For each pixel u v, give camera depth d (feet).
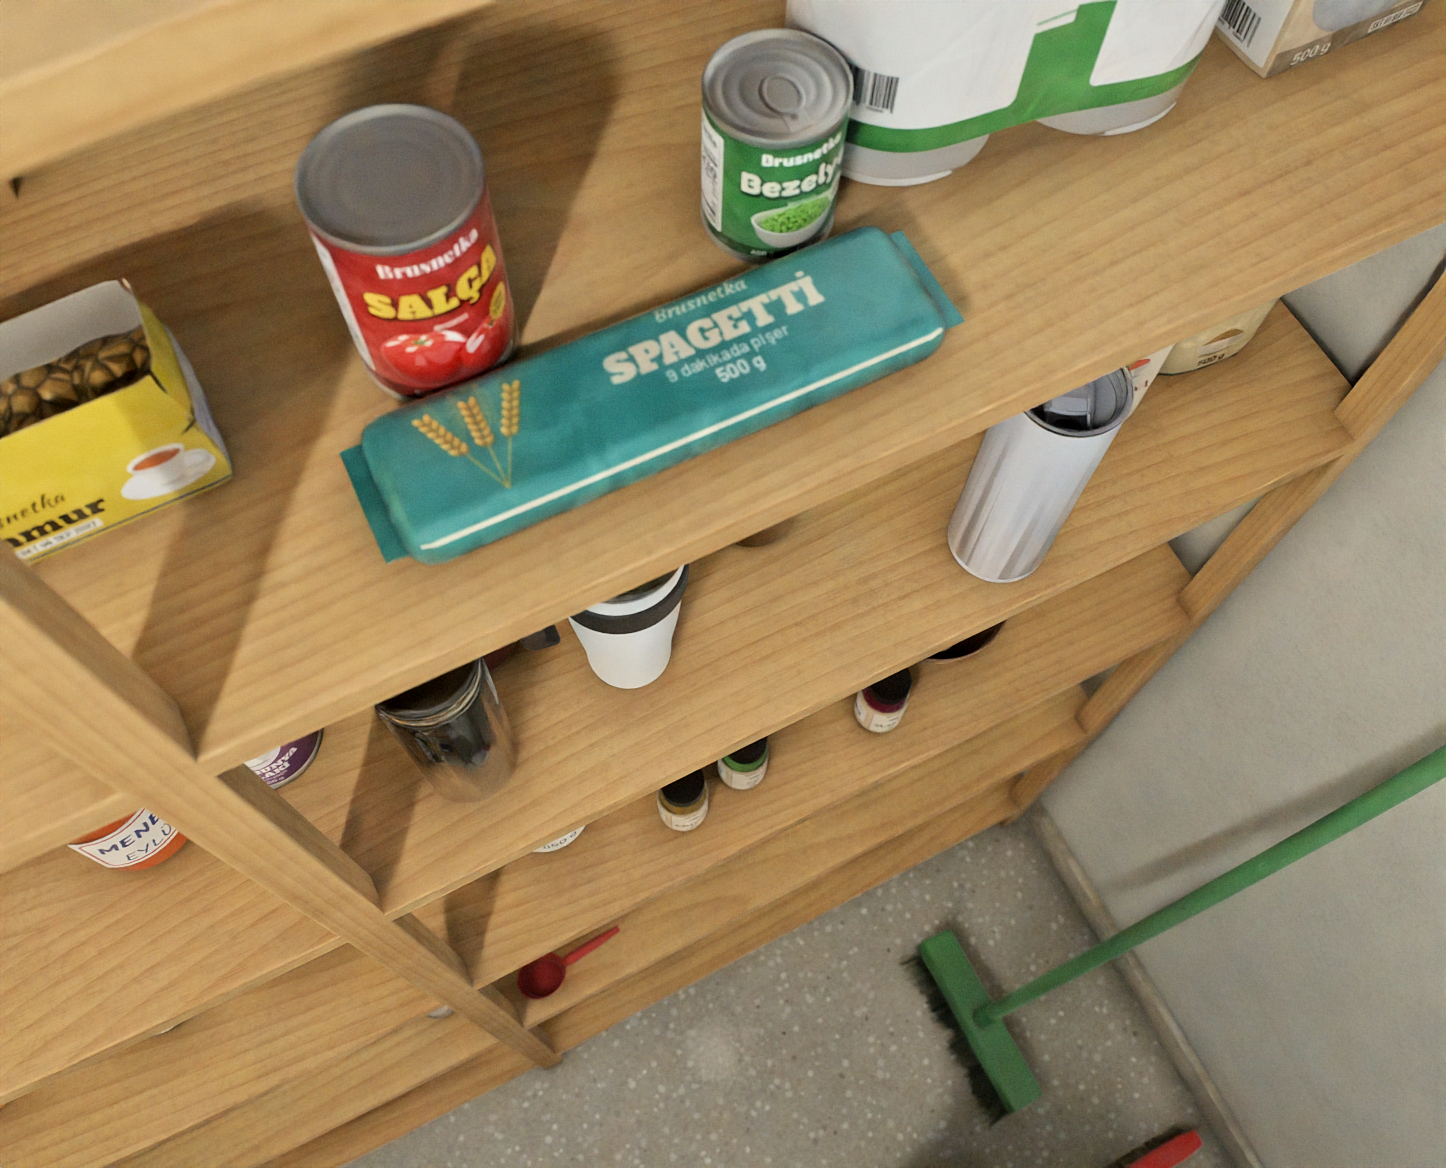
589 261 2.015
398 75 2.181
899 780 5.300
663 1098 6.273
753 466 1.857
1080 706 5.455
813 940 6.611
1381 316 3.189
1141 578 4.339
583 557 1.788
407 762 2.804
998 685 4.162
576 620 2.454
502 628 1.747
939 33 1.792
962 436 1.949
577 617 2.432
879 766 4.036
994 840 6.853
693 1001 6.472
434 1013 4.692
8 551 1.251
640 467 1.777
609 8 2.258
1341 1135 5.093
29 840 1.611
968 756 5.350
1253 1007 5.405
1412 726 3.718
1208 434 3.204
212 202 2.055
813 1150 6.181
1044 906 6.706
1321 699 4.088
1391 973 4.317
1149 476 3.148
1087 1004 6.494
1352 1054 4.772
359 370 1.918
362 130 1.665
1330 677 3.998
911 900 6.708
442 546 1.712
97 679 1.376
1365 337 3.271
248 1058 3.633
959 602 2.992
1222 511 3.155
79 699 1.387
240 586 1.761
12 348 1.685
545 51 2.210
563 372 1.805
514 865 3.884
